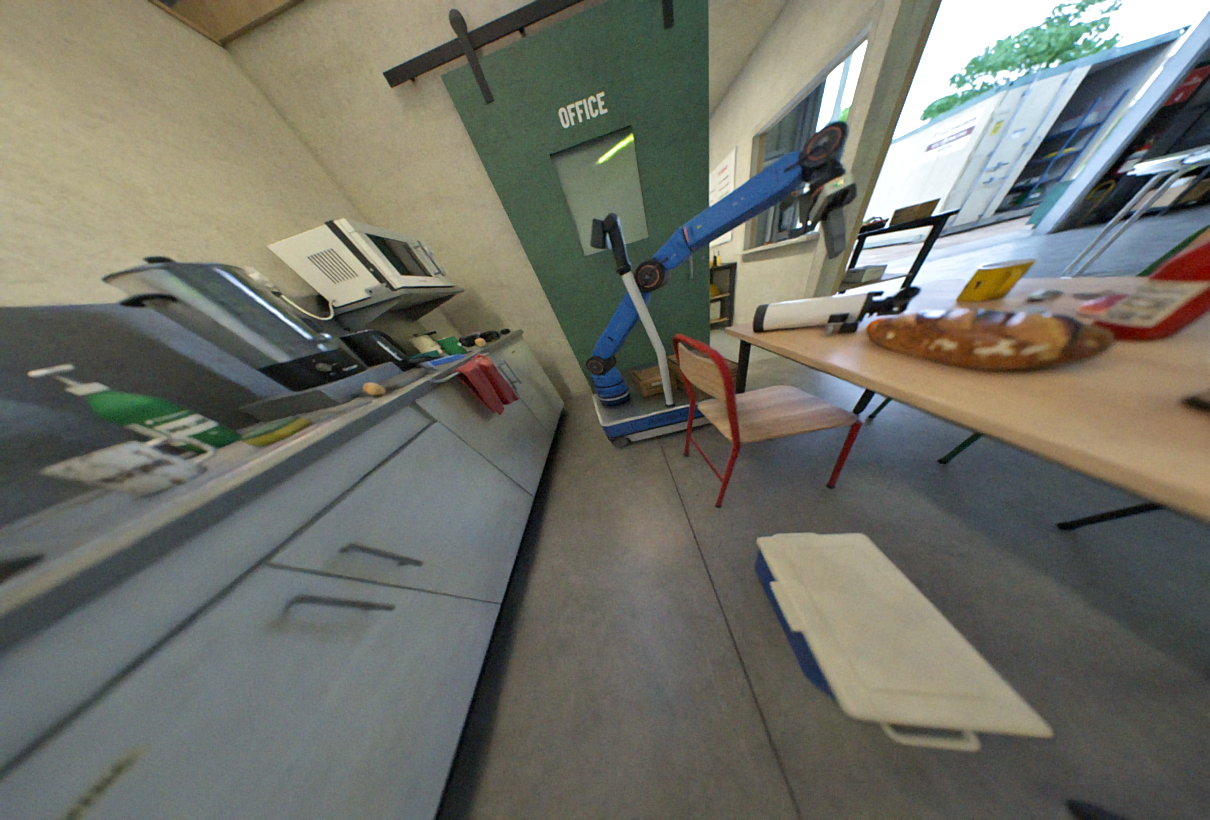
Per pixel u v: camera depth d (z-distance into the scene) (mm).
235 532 348
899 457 988
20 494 447
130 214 650
